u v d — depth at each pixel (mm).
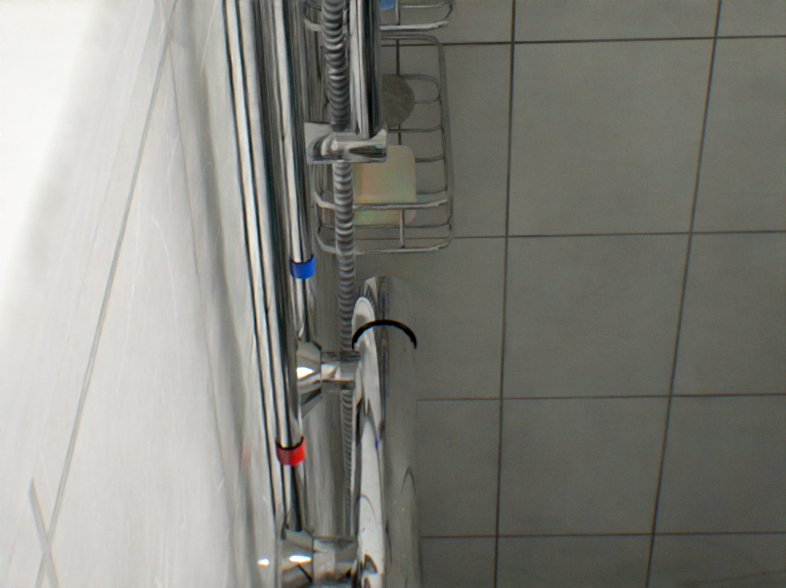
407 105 1244
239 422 622
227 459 576
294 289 881
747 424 1669
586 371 1625
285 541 778
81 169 268
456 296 1564
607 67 1394
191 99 498
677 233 1510
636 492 1738
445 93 1214
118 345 358
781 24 1364
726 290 1553
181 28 478
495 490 1740
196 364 495
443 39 1379
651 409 1658
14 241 240
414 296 1565
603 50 1383
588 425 1674
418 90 1412
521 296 1562
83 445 316
